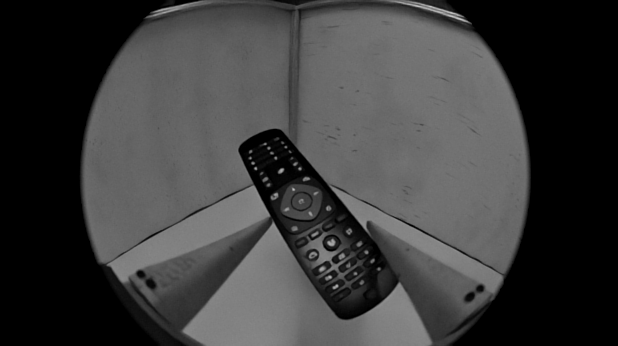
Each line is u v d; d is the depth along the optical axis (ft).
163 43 0.592
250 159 0.532
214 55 1.068
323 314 0.830
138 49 0.383
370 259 0.328
